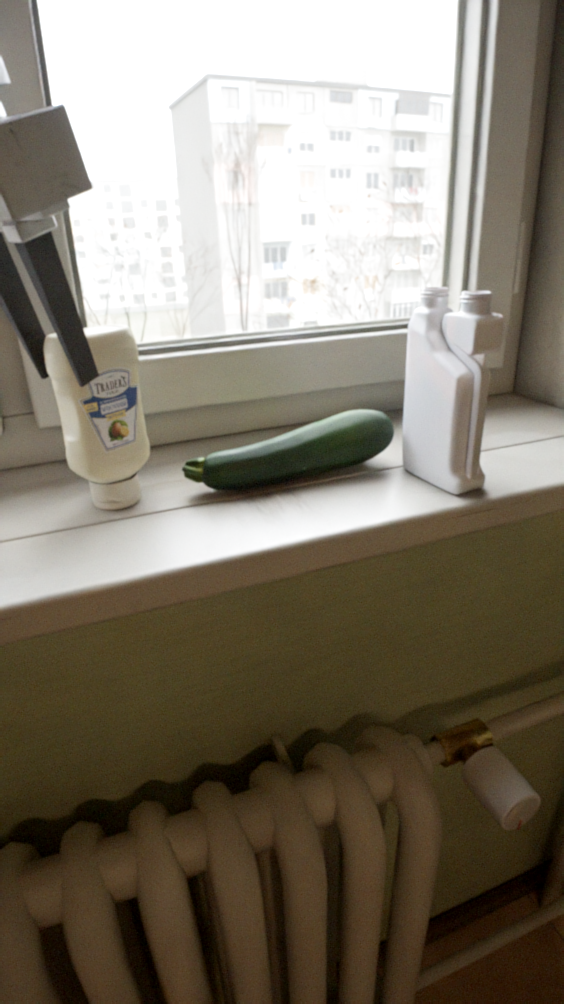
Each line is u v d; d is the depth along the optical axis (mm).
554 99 620
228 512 470
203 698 576
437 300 462
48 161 310
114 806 592
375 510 464
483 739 570
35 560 410
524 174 628
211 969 786
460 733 571
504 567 662
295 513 464
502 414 688
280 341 619
